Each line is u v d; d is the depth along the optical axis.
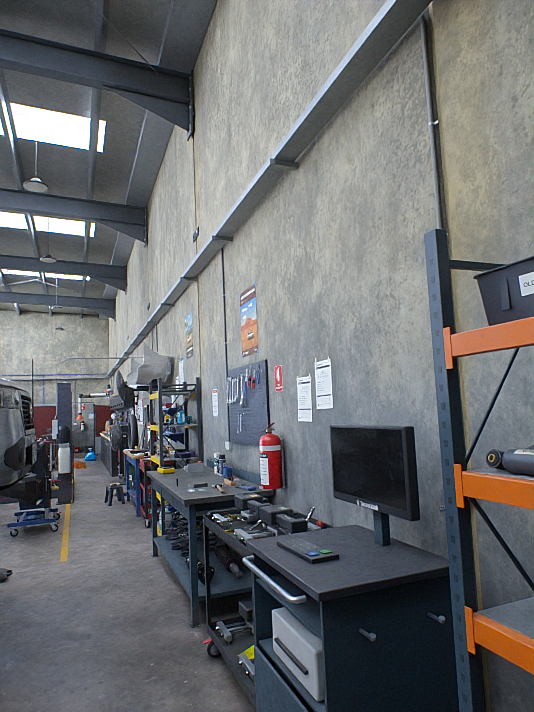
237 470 4.543
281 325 3.633
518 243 1.689
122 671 2.902
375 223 2.491
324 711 1.586
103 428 17.894
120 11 5.497
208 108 5.545
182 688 2.695
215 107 5.272
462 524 1.269
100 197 10.179
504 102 1.738
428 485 2.131
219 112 5.129
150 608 3.831
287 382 3.539
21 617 3.759
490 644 1.168
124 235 11.904
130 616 3.695
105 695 2.658
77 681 2.812
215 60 5.260
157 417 9.140
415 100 2.191
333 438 2.254
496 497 1.150
